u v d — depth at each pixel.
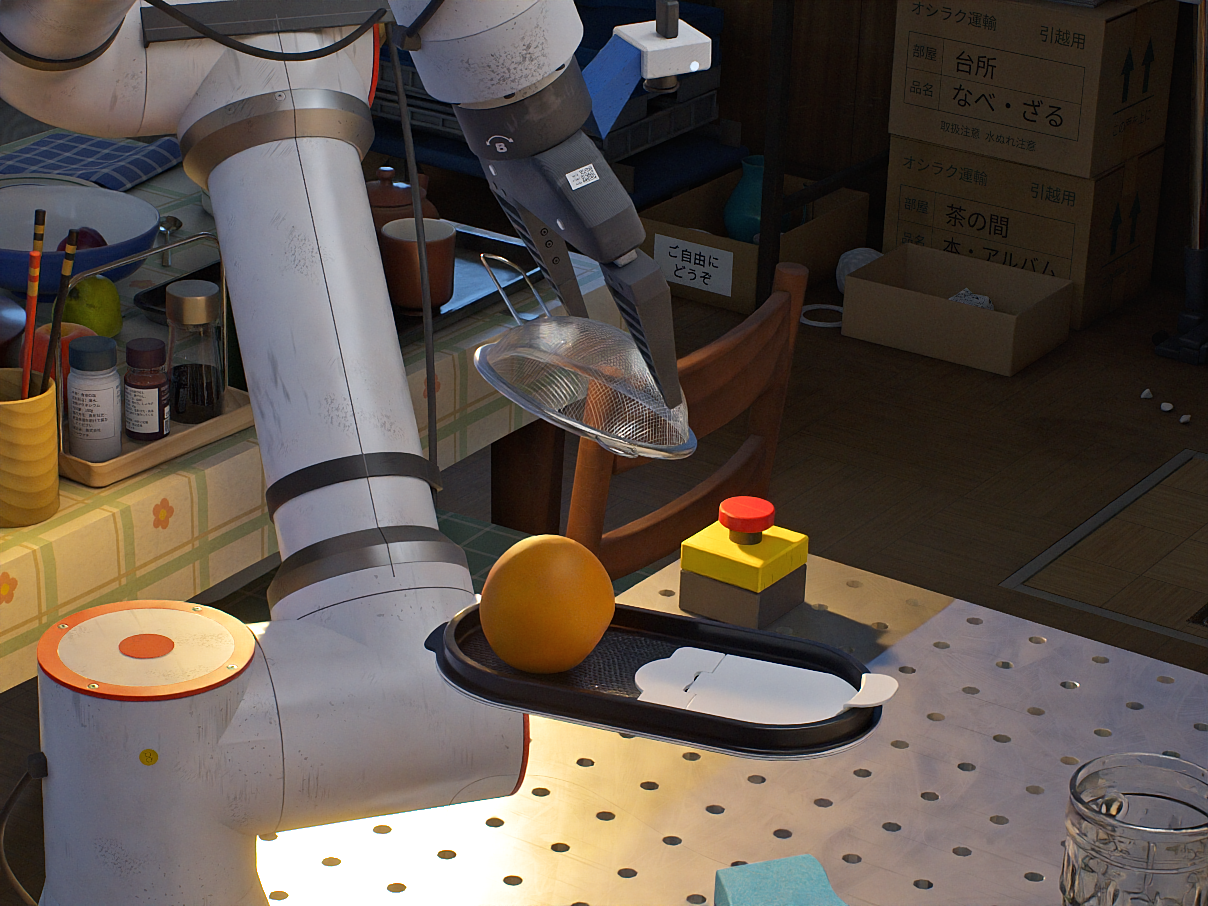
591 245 1.420
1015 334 4.973
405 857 1.903
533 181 1.443
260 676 1.653
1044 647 2.208
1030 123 5.139
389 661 1.676
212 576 2.702
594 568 1.542
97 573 2.567
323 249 1.761
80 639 1.661
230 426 2.728
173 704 1.609
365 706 1.663
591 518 2.666
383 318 1.771
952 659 2.184
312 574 1.699
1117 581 4.285
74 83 1.752
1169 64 5.255
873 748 2.057
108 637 1.664
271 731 1.644
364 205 1.797
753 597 2.202
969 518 4.467
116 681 1.617
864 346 5.107
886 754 2.049
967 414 4.842
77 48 1.668
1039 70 5.100
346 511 1.714
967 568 4.306
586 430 1.475
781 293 2.878
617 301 1.453
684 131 5.536
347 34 1.809
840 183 5.299
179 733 1.617
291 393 1.739
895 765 2.036
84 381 2.623
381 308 1.773
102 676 1.621
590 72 1.465
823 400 4.876
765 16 5.746
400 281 2.997
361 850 1.909
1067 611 4.188
